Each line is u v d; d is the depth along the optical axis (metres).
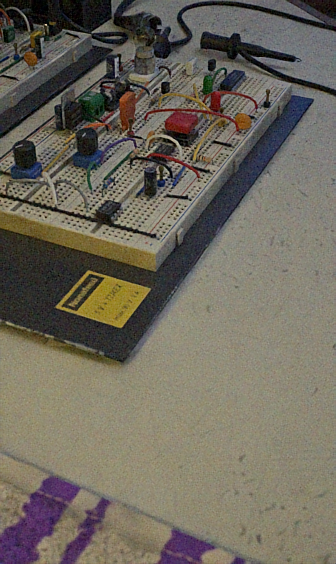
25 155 0.329
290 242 0.327
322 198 0.354
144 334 0.282
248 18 0.526
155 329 0.284
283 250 0.323
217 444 0.243
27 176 0.333
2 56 0.442
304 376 0.267
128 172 0.344
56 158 0.350
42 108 0.420
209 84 0.398
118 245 0.303
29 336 0.281
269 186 0.361
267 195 0.355
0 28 0.454
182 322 0.287
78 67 0.450
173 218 0.317
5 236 0.320
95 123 0.368
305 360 0.273
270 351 0.276
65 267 0.305
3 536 0.212
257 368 0.269
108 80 0.417
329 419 0.252
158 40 0.462
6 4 0.509
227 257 0.318
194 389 0.261
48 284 0.296
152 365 0.270
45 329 0.277
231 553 0.214
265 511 0.225
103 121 0.379
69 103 0.363
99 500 0.222
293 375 0.267
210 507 0.225
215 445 0.243
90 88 0.429
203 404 0.256
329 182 0.364
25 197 0.328
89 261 0.308
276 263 0.316
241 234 0.331
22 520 0.216
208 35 0.471
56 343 0.278
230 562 0.207
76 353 0.274
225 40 0.468
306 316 0.291
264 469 0.236
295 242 0.327
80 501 0.221
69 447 0.242
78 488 0.225
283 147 0.390
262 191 0.358
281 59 0.460
